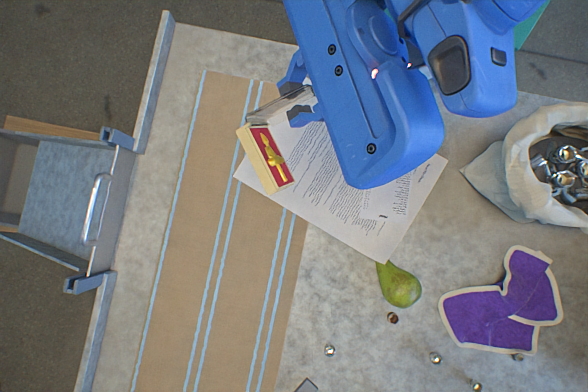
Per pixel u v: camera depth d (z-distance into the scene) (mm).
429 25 246
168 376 696
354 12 297
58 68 1363
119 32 1369
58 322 1315
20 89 1359
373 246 703
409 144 280
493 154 657
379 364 697
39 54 1366
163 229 711
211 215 711
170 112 723
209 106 722
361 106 311
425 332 699
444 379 695
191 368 696
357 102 313
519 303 665
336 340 699
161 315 702
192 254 707
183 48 729
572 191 598
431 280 704
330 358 698
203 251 708
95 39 1368
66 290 587
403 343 698
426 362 696
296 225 709
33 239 838
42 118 1353
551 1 1368
